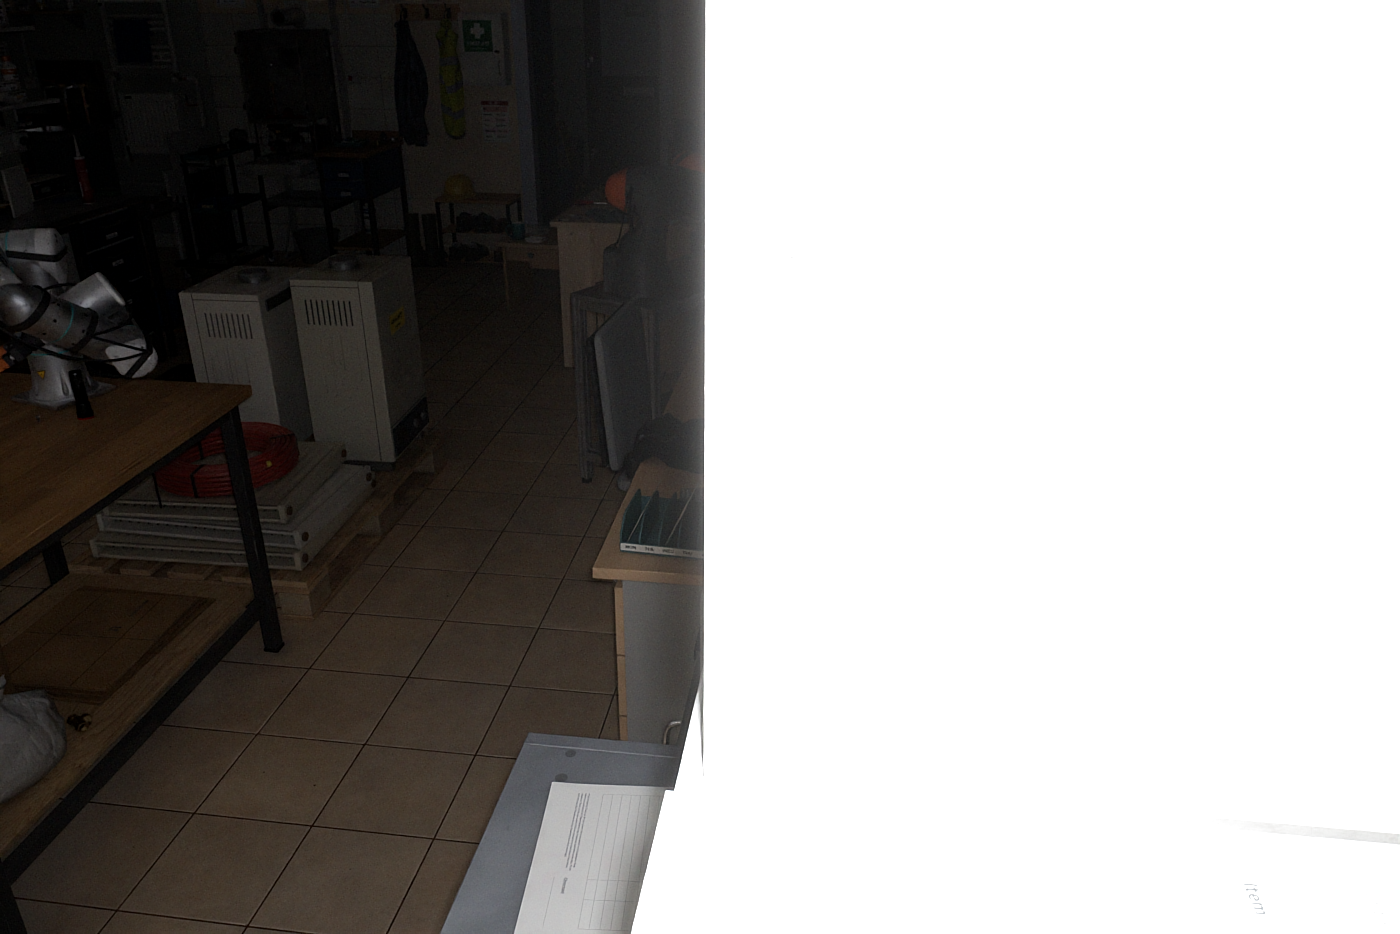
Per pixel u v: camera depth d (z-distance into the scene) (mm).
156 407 2751
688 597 2155
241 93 7386
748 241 315
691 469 2571
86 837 2501
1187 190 293
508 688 3034
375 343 3784
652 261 3865
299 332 3798
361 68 7206
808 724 383
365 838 2502
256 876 2395
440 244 7344
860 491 343
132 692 2679
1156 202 295
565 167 10318
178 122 7371
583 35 10119
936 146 297
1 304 2345
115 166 7612
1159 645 351
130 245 5255
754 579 361
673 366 5399
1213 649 349
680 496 2443
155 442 2545
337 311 3749
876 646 366
